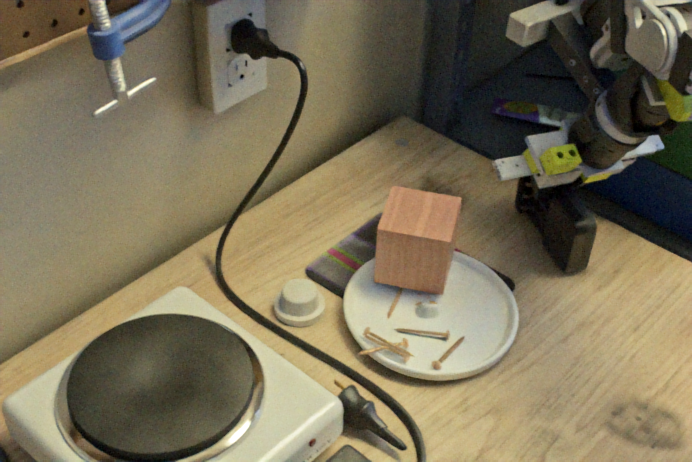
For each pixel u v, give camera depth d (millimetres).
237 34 902
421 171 1140
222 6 884
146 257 1011
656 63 785
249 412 779
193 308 875
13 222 853
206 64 917
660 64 780
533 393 890
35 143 830
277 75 1032
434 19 1174
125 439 745
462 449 841
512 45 1399
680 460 838
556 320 962
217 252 996
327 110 1130
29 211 861
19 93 794
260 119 1045
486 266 993
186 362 805
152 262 1022
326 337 937
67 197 887
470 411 873
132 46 861
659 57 779
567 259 992
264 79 977
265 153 1080
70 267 933
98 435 747
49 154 848
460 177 1134
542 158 925
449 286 983
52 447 760
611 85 897
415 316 949
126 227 966
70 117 846
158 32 876
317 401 798
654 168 1085
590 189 1163
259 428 776
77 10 765
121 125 896
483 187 1120
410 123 1215
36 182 852
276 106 1055
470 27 1180
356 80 1146
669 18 778
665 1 835
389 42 1160
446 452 838
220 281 982
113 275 985
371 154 1163
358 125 1195
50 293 929
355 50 1116
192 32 908
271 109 1051
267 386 809
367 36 1121
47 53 796
